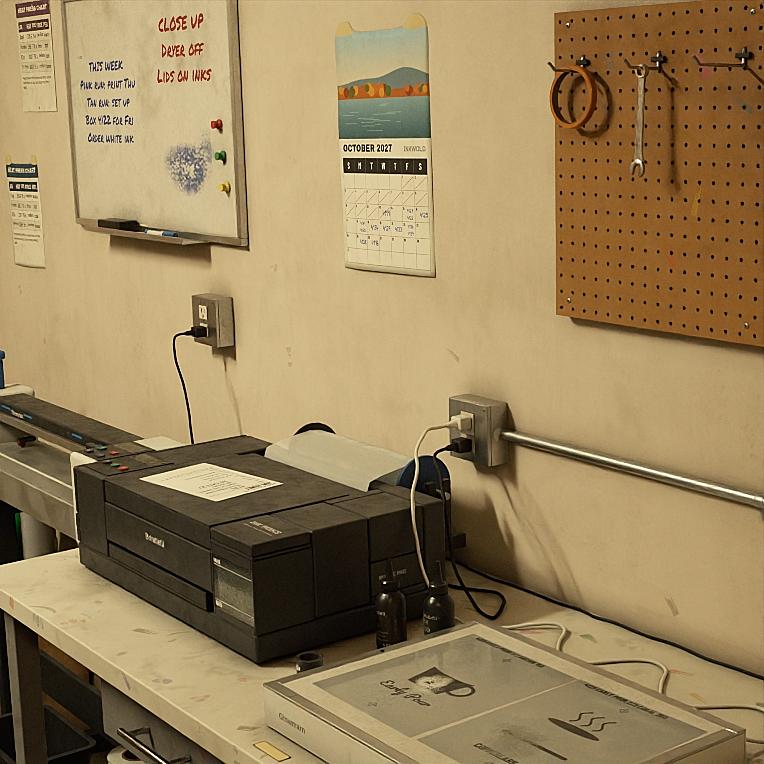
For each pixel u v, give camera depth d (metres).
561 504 2.398
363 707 1.880
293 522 2.248
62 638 2.359
